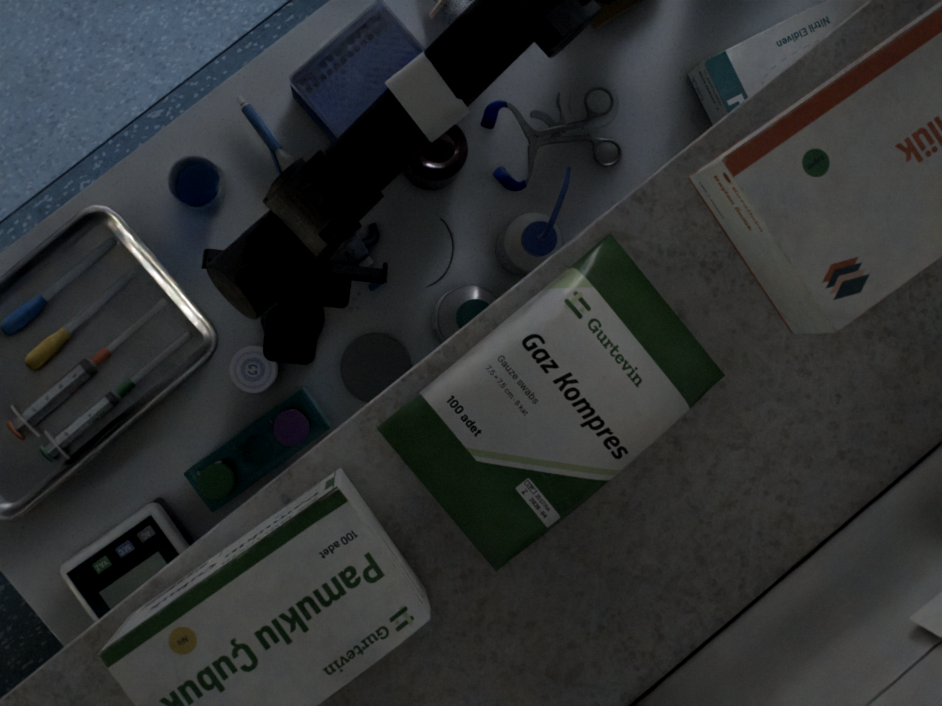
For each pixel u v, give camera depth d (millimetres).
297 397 1280
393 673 862
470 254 1369
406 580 759
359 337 1356
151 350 1332
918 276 902
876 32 898
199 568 830
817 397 894
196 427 1338
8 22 2185
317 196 1012
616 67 1386
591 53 1383
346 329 1355
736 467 888
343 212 1010
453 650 866
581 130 1382
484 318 868
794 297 755
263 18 2232
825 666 738
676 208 883
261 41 2232
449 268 1367
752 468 889
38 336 1319
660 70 1392
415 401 809
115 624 842
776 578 891
